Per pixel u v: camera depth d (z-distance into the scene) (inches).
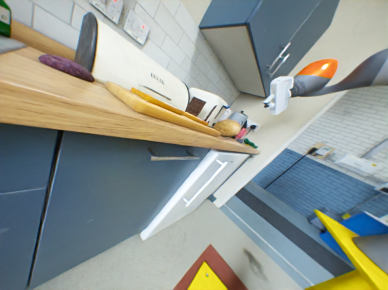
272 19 21.51
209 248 34.77
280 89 19.85
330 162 85.99
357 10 33.83
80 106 4.52
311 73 19.68
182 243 32.84
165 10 20.79
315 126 91.98
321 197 87.46
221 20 22.18
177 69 28.84
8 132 4.86
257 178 113.00
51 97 3.93
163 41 23.59
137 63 14.79
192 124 11.04
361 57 32.80
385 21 30.88
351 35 34.17
